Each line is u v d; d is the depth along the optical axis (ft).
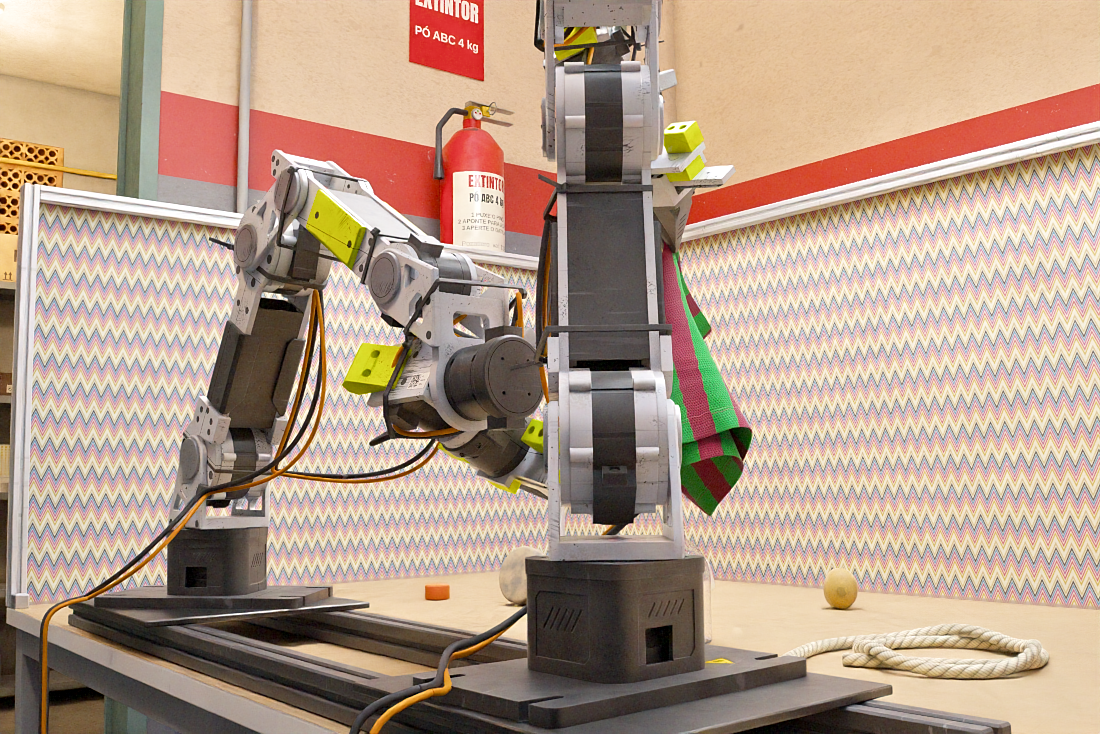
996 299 4.363
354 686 2.156
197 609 3.411
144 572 4.906
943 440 4.516
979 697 2.483
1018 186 4.311
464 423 2.695
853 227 4.924
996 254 4.372
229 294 5.279
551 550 2.016
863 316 4.858
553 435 2.124
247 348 3.414
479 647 2.197
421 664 3.050
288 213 3.201
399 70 7.671
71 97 16.665
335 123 7.309
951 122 7.378
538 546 6.338
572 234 2.349
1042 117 6.870
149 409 4.986
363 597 4.850
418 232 3.088
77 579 4.719
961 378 4.466
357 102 7.431
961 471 4.443
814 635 3.516
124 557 4.856
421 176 7.714
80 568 4.731
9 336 15.816
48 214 4.772
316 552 5.452
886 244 4.783
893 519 4.682
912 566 4.596
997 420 4.332
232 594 3.507
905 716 1.866
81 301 4.833
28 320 4.627
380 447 5.736
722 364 5.501
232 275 5.297
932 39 7.522
